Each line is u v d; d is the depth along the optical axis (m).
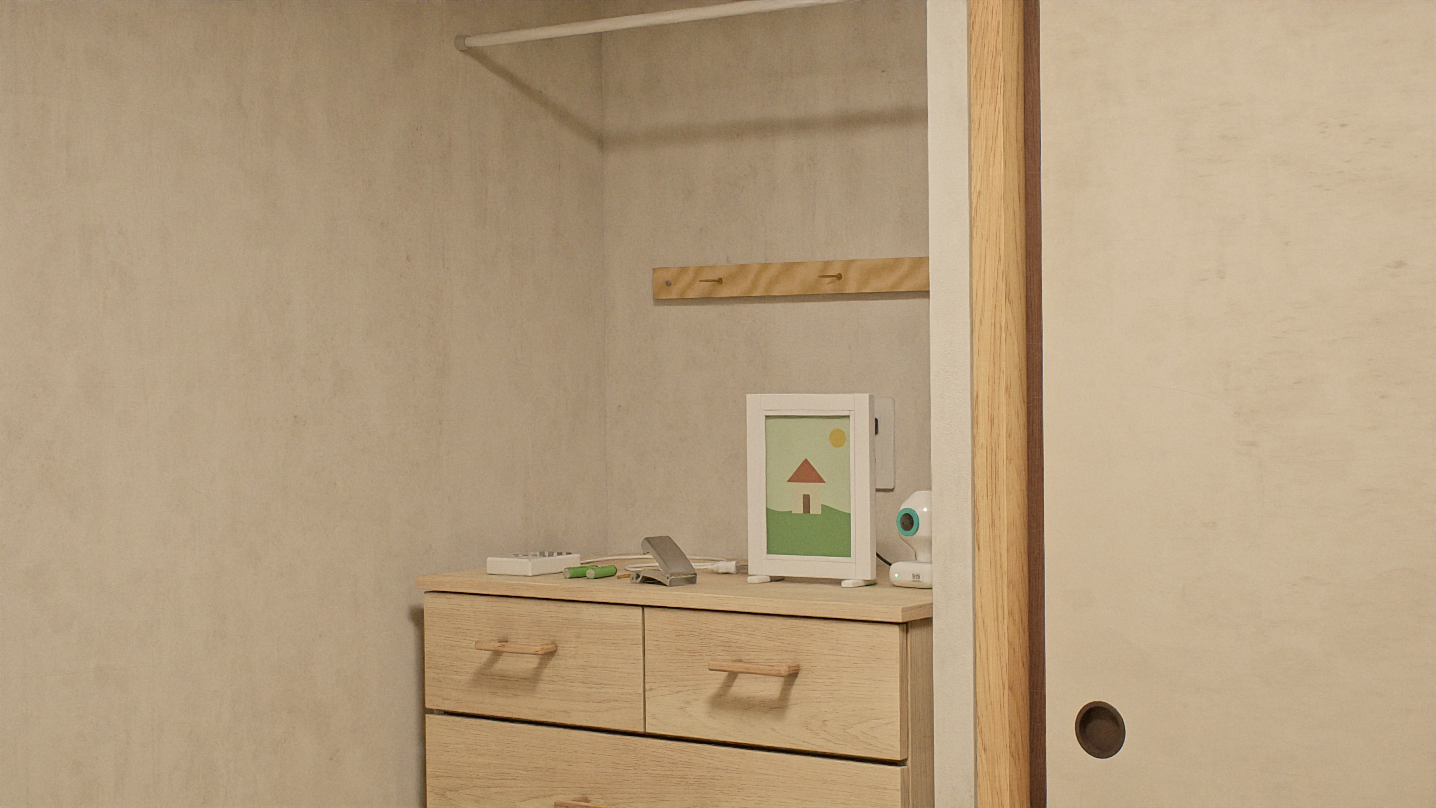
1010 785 2.592
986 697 2.604
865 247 3.230
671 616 2.892
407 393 3.204
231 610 2.971
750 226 3.347
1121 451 2.546
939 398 2.630
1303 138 2.413
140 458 2.862
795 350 3.305
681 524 3.434
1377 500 2.374
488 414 3.324
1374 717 2.381
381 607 3.168
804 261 3.292
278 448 3.029
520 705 3.046
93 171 2.808
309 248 3.068
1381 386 2.369
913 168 3.181
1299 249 2.418
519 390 3.373
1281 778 2.443
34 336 2.745
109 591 2.828
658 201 3.447
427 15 3.230
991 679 2.600
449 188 3.264
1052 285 2.592
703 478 3.408
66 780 2.781
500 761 3.069
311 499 3.072
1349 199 2.385
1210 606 2.487
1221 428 2.475
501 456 3.345
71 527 2.786
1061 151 2.582
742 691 2.829
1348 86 2.383
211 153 2.944
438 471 3.249
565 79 3.445
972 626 2.611
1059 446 2.591
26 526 2.738
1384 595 2.372
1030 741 2.620
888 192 3.206
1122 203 2.538
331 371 3.098
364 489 3.144
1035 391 2.607
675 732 2.893
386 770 3.176
